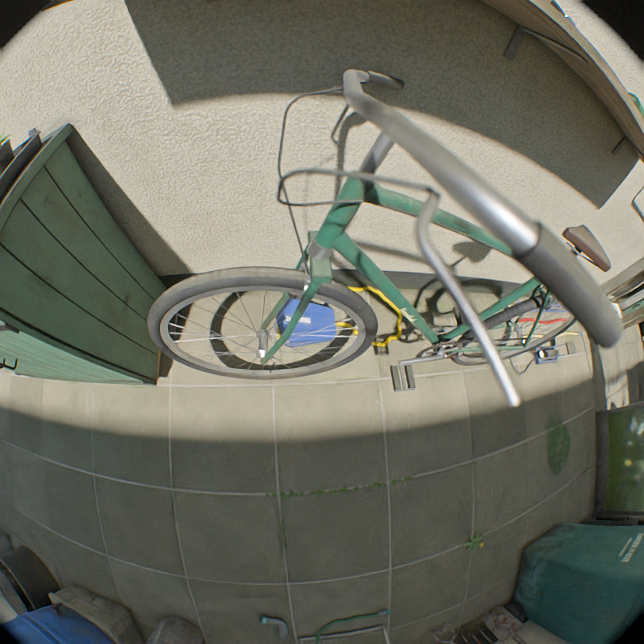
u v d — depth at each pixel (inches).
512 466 39.19
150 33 6.12
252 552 31.09
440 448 39.63
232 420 38.03
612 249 28.28
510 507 36.15
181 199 23.94
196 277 17.50
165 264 35.10
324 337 41.98
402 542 33.56
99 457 32.23
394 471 37.81
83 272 18.54
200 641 20.19
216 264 37.22
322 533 33.43
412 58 10.80
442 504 36.23
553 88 8.26
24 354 16.08
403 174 23.19
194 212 26.29
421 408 41.69
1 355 15.80
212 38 8.49
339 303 21.82
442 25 7.15
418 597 29.25
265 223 29.98
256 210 27.64
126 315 27.53
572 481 38.17
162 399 37.57
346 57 11.39
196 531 31.09
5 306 8.81
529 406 43.83
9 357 16.80
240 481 35.04
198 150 18.50
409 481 37.38
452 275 4.85
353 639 25.10
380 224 31.27
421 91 13.71
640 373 55.87
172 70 10.13
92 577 21.93
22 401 31.29
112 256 23.51
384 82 11.73
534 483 38.00
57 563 19.93
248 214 28.11
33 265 11.49
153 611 22.50
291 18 7.94
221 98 13.93
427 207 5.09
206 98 13.59
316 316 42.69
